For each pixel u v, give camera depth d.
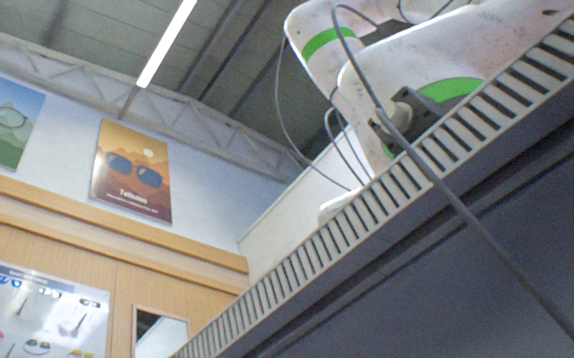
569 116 0.291
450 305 0.471
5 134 3.315
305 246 0.434
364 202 0.386
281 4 4.693
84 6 4.485
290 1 4.662
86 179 3.392
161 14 4.676
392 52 0.509
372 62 0.521
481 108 0.320
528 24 0.462
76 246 2.796
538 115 0.290
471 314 0.480
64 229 2.857
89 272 2.693
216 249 3.354
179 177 4.011
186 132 4.758
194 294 2.949
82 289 2.540
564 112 0.289
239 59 5.091
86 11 4.505
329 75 0.802
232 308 0.497
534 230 0.399
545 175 0.317
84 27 4.637
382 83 0.490
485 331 0.500
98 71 4.752
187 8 3.510
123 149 3.893
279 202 3.330
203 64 5.179
